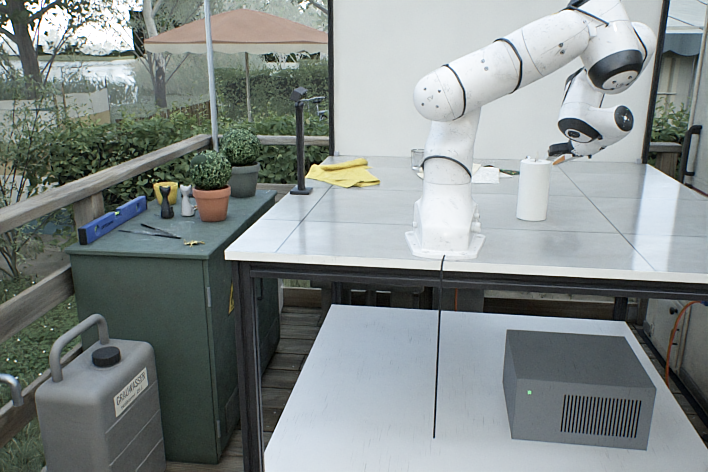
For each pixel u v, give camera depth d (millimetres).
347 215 1664
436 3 2371
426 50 2426
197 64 32405
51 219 5027
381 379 2121
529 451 1743
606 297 4715
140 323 1927
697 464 1689
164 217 2191
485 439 1796
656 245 1413
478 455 1726
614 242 1435
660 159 2848
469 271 1306
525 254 1351
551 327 2517
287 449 1751
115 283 1897
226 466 2042
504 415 1914
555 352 1888
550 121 2437
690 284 1256
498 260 1312
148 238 1966
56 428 1607
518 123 2456
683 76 5399
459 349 2333
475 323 2553
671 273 1245
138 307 1911
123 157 5073
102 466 1629
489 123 2472
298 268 1372
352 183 2008
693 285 1256
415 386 2077
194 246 1887
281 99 13521
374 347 2348
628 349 1907
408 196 1878
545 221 1608
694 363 2443
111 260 1875
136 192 5249
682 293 1264
